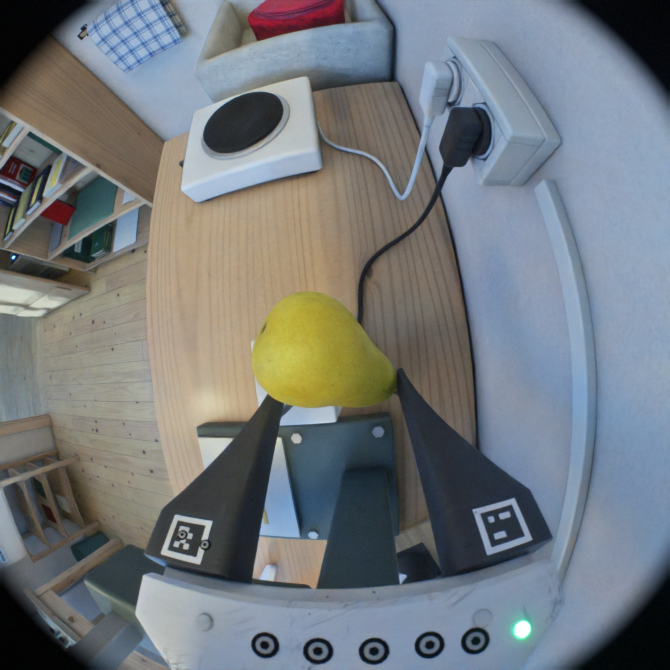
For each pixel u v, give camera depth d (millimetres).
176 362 407
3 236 629
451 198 334
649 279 74
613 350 107
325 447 336
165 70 544
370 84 388
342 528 201
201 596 51
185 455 399
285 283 388
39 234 875
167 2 285
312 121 328
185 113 786
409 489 350
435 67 136
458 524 70
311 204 389
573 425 134
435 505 88
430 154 366
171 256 419
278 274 390
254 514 96
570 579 104
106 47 311
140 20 283
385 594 60
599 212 99
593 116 73
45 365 1420
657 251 65
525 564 56
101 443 1288
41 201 588
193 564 63
